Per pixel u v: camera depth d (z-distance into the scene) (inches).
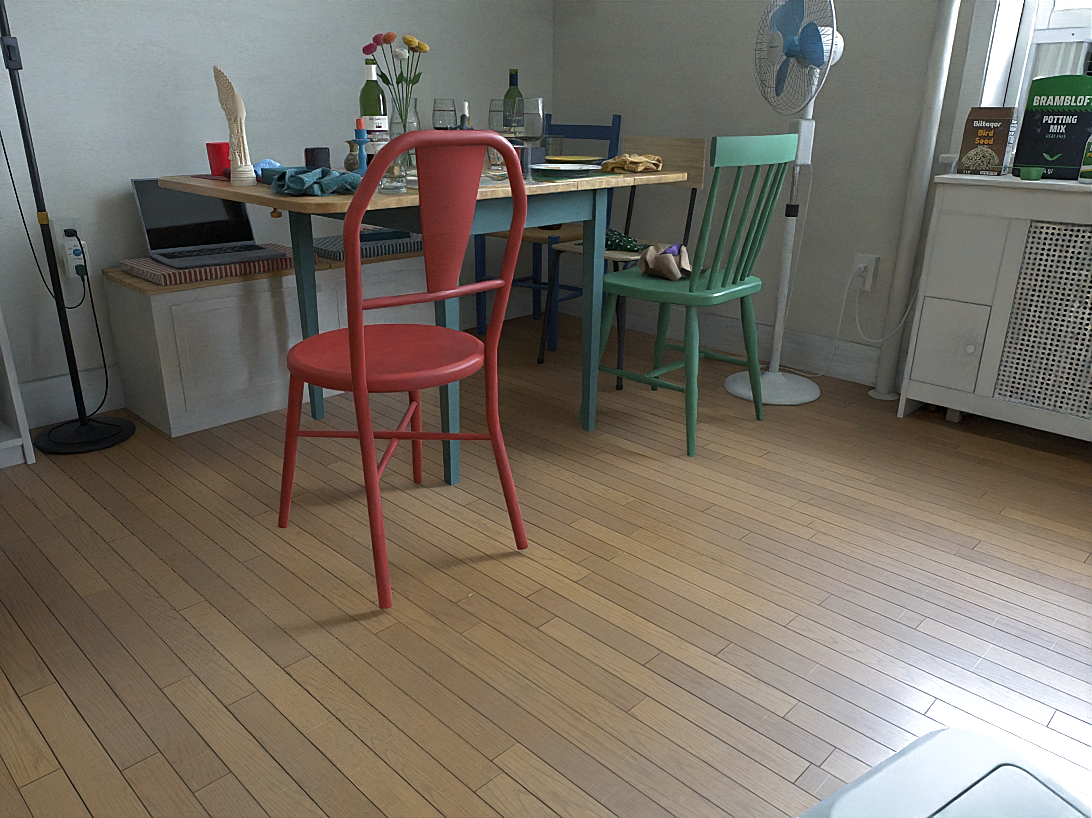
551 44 141.08
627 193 137.69
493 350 66.93
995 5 94.41
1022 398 96.19
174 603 63.92
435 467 88.25
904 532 75.77
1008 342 93.55
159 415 96.48
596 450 93.04
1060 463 90.98
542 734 50.97
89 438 92.84
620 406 106.79
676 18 123.56
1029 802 23.61
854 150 109.67
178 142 101.60
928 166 100.68
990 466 90.01
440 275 59.07
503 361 125.07
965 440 96.99
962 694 54.94
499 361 125.04
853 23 105.98
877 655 58.71
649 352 130.43
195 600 64.32
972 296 94.61
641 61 129.64
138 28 95.42
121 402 104.11
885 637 60.71
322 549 71.81
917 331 99.93
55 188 93.43
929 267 97.16
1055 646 59.99
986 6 94.97
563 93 142.25
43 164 92.03
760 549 72.56
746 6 115.46
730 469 88.53
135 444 93.40
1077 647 59.92
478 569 68.95
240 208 104.01
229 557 70.42
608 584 66.98
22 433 86.85
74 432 94.02
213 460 89.43
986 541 74.38
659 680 55.86
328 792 46.57
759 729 51.59
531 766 48.51
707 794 46.69
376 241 111.92
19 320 94.13
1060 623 62.67
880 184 108.35
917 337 100.39
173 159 101.67
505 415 103.27
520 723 51.85
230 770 48.08
